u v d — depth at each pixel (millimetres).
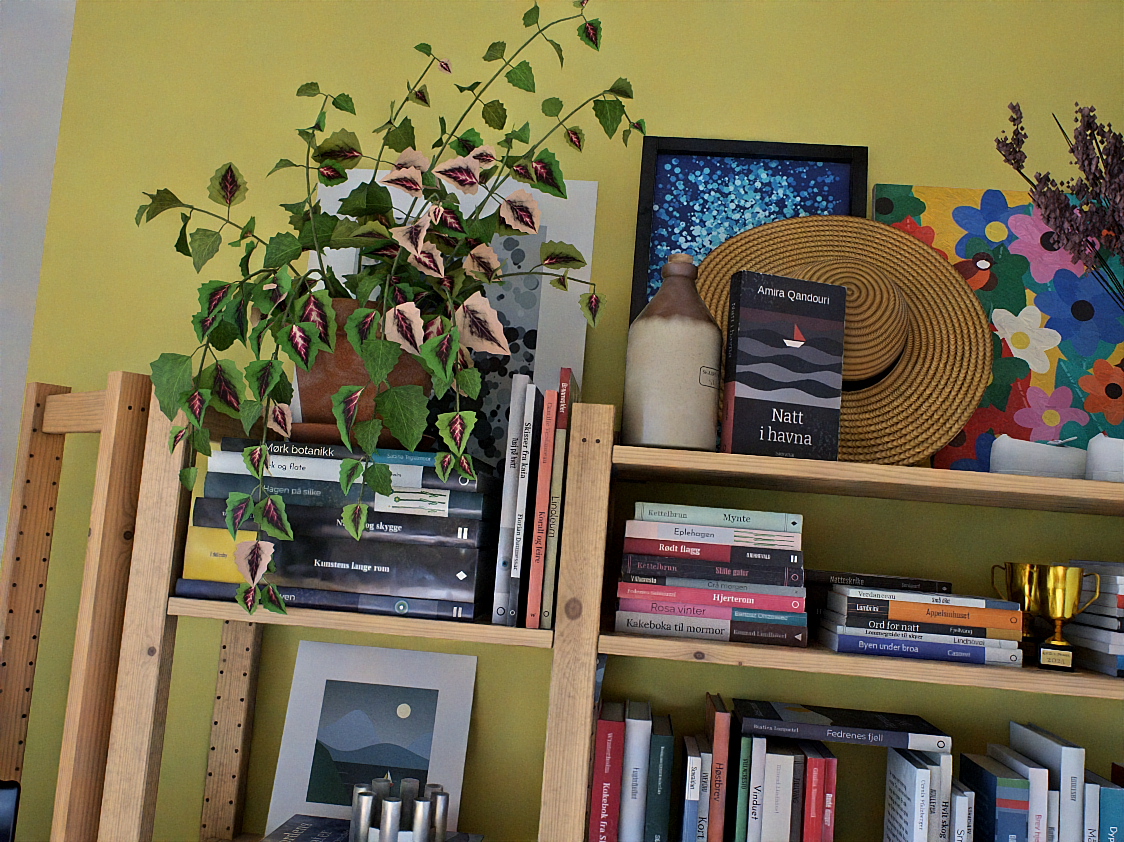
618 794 1146
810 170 1384
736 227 1373
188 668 1382
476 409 1366
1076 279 1320
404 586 1069
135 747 1057
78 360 1440
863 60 1404
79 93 1483
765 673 1327
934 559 1327
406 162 1208
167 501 1082
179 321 1435
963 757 1216
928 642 1051
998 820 1098
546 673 1347
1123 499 1012
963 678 1005
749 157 1390
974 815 1164
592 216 1402
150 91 1475
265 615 1063
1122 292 1201
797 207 1374
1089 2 1390
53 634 1400
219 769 1313
